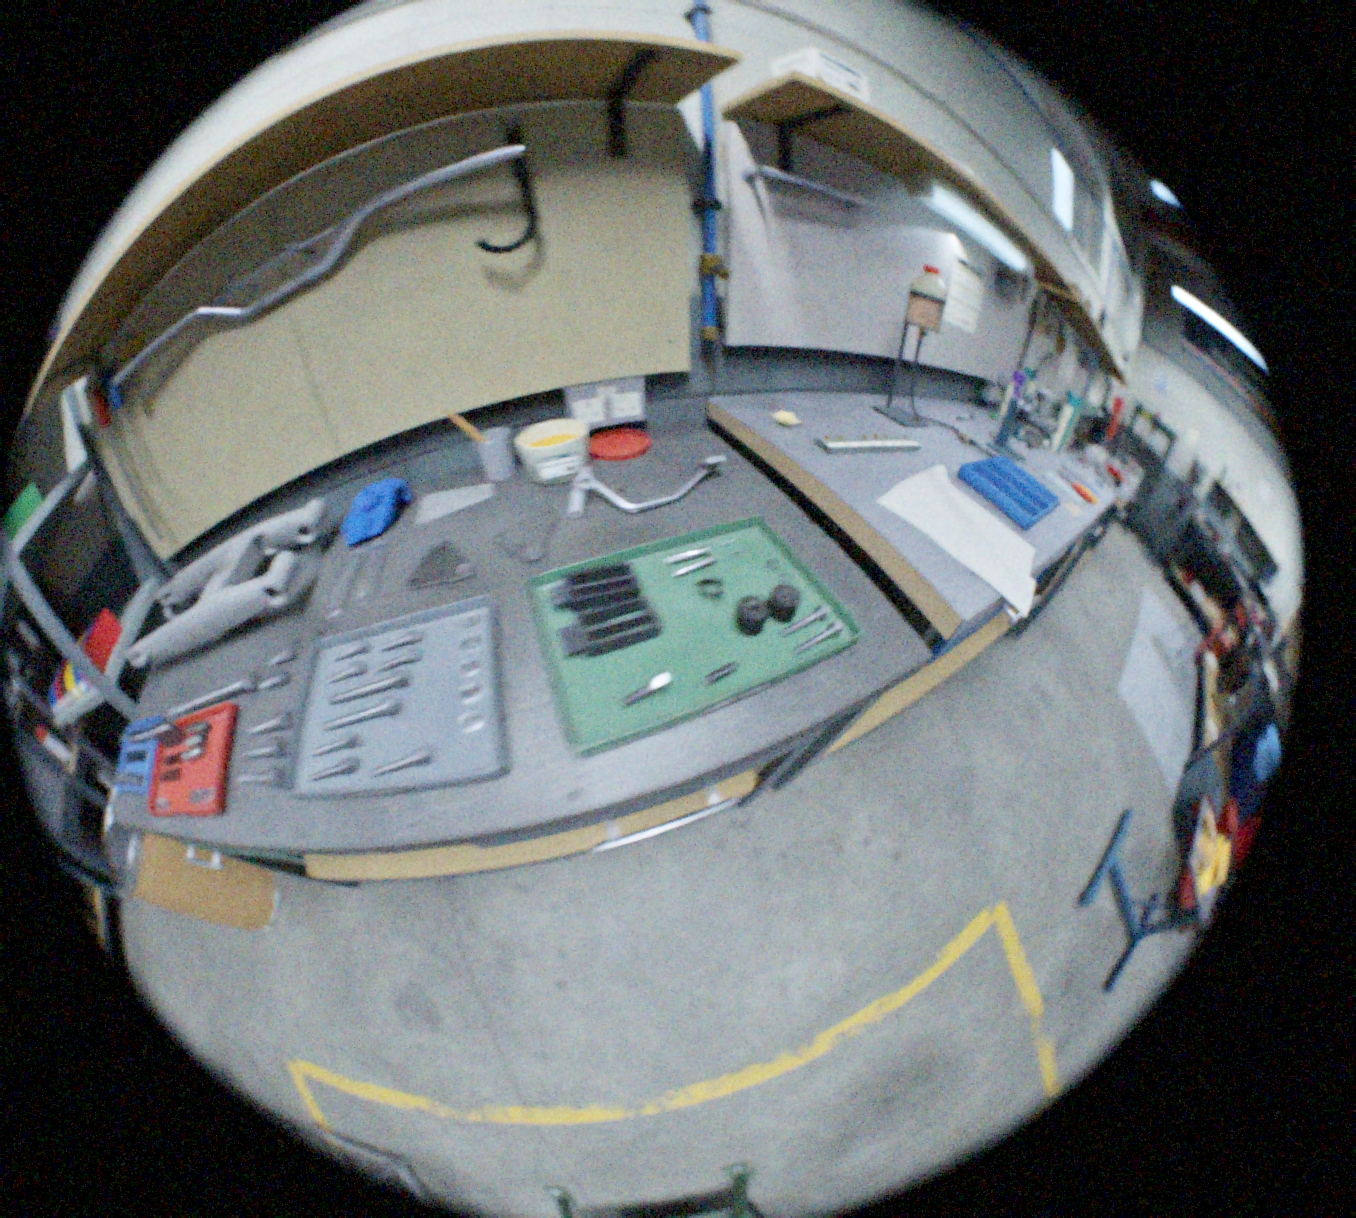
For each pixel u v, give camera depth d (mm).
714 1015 531
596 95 212
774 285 548
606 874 843
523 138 249
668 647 357
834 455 535
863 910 690
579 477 510
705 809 336
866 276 552
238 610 329
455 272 388
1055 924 375
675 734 299
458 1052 378
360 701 312
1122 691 892
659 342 588
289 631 381
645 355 599
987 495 460
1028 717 988
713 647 354
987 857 683
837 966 584
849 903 715
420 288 383
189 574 377
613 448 659
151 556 348
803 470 508
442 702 317
